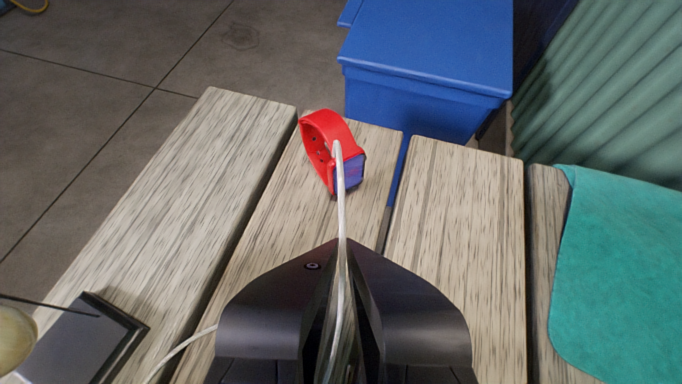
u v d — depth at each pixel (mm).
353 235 263
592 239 254
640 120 511
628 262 242
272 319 68
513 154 1003
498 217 274
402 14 721
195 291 238
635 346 219
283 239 261
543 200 283
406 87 656
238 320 68
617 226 256
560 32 892
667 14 535
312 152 296
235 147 312
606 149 573
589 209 266
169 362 218
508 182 293
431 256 255
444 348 65
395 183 1019
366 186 289
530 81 1025
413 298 76
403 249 257
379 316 69
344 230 133
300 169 298
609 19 692
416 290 81
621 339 222
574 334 223
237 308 71
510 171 300
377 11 726
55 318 227
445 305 72
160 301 234
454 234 265
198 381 208
